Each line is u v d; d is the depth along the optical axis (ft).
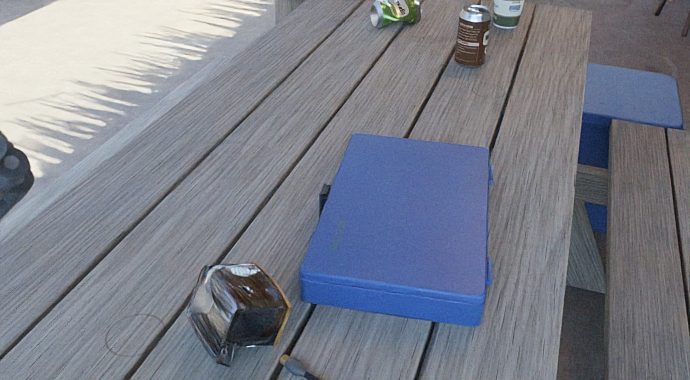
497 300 2.739
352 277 2.589
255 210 3.234
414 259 2.689
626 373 3.705
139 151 3.655
